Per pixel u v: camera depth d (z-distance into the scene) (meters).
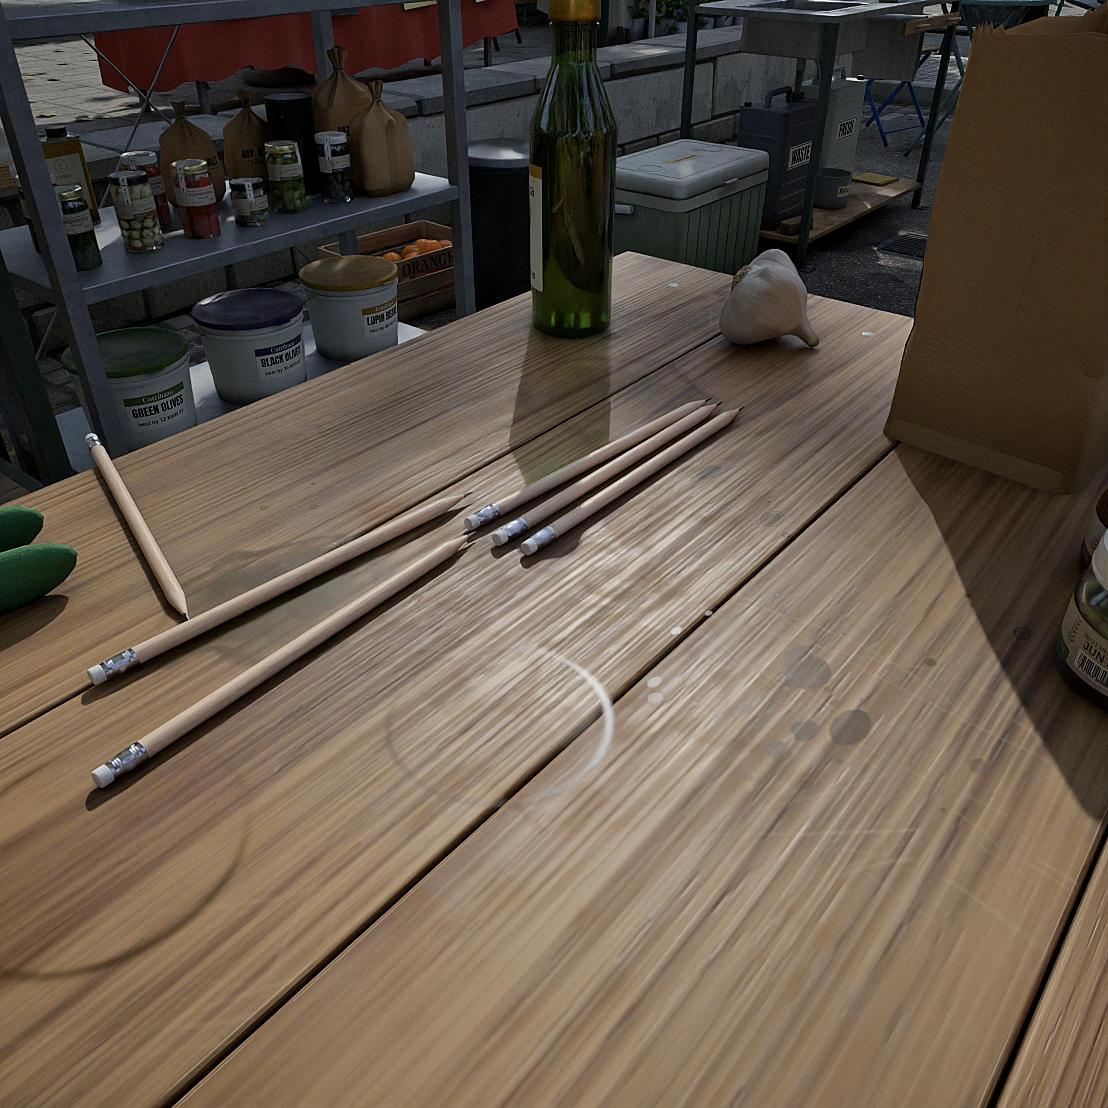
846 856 0.297
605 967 0.266
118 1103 0.236
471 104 3.733
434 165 3.705
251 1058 0.245
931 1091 0.239
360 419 0.546
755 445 0.520
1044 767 0.328
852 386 0.583
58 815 0.310
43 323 2.767
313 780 0.323
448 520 0.457
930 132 3.973
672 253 2.920
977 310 0.473
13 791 0.319
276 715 0.348
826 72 3.096
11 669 0.369
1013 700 0.355
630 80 4.448
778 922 0.278
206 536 0.446
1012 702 0.354
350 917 0.279
